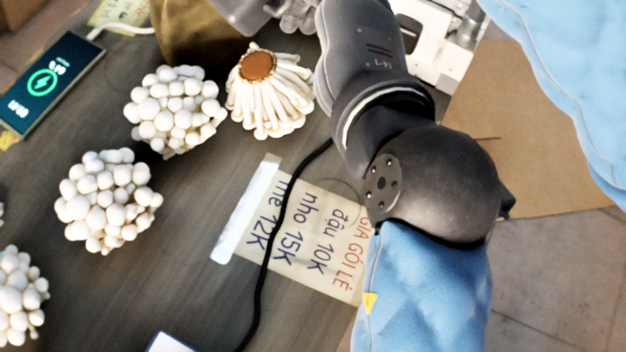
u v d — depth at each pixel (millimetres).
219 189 578
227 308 516
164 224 550
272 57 570
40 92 599
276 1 183
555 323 1337
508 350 1290
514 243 1443
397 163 265
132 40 665
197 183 578
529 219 1486
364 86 317
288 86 569
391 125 302
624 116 199
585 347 1309
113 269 519
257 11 180
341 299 534
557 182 1554
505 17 190
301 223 569
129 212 481
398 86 317
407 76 324
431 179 255
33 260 509
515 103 1684
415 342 242
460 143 266
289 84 570
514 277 1393
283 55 587
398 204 261
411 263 251
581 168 1593
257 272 538
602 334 1331
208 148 601
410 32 583
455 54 591
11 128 571
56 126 590
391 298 253
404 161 263
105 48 654
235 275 534
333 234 568
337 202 586
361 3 382
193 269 531
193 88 546
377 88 316
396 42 379
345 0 378
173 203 563
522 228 1469
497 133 1614
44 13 1660
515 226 1470
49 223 532
